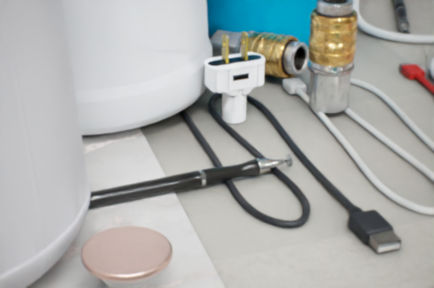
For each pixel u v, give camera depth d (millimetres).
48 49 360
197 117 567
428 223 455
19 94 347
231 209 467
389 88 608
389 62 651
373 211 449
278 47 597
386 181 493
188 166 509
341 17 536
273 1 634
